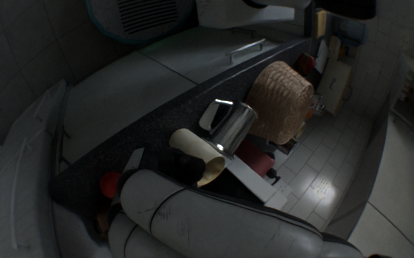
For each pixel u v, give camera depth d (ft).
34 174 0.758
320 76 2.814
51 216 0.701
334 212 1.887
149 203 0.190
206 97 1.244
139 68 2.144
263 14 0.993
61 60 2.350
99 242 1.016
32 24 1.473
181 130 1.217
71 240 0.705
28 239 0.378
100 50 2.834
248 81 1.448
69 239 0.693
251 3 0.878
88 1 1.611
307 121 3.342
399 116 1.520
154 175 0.229
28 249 0.326
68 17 1.986
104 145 0.989
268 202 1.245
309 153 2.793
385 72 1.986
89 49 2.663
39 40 1.778
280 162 2.816
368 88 2.603
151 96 1.540
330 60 2.672
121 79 2.019
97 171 0.959
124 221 0.217
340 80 2.550
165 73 1.840
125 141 1.002
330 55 2.505
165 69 1.922
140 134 1.051
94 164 0.921
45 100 1.855
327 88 2.780
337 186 2.175
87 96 1.935
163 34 2.740
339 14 0.474
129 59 2.590
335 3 0.444
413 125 1.225
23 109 2.081
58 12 1.771
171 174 0.533
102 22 1.966
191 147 1.062
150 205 0.188
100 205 0.995
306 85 1.364
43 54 1.992
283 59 1.629
